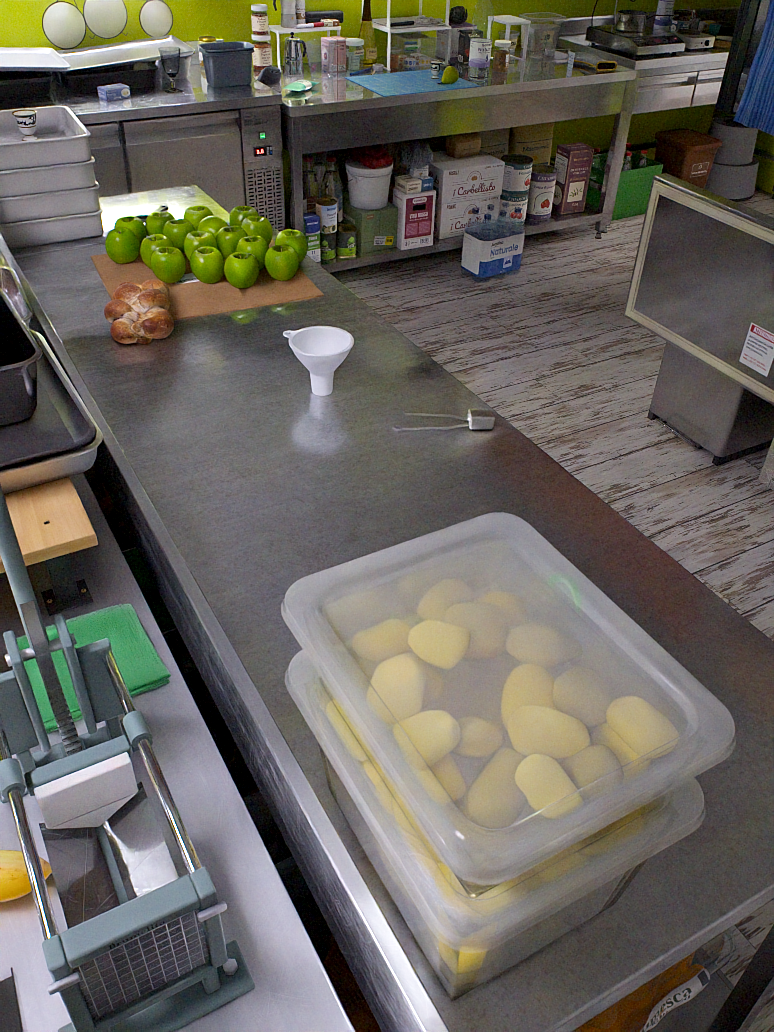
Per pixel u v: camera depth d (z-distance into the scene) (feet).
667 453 10.064
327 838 2.718
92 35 11.755
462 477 4.805
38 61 10.980
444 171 13.135
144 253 6.678
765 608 8.093
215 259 6.508
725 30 16.061
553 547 4.361
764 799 3.257
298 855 3.059
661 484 9.581
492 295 13.302
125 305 5.867
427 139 15.100
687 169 16.046
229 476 4.745
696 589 4.151
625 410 10.782
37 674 3.575
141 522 4.054
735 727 3.516
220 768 3.290
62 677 3.572
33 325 5.726
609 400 10.959
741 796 3.264
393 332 6.144
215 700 3.657
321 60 12.929
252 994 2.662
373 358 5.838
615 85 13.614
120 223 6.985
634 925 2.867
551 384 11.229
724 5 16.605
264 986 2.681
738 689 3.673
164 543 3.792
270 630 3.856
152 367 5.651
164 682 3.589
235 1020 2.603
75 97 10.877
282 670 3.677
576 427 10.441
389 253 13.296
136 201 8.022
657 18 15.457
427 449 5.009
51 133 7.456
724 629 3.948
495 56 13.066
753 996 4.490
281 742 2.995
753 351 8.672
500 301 13.143
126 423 5.124
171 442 4.984
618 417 10.648
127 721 2.773
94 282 6.641
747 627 3.963
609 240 15.238
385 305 12.911
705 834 3.136
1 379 3.824
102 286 6.589
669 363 10.049
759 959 4.361
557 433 10.324
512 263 13.734
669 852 3.076
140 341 5.860
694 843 3.106
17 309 5.184
